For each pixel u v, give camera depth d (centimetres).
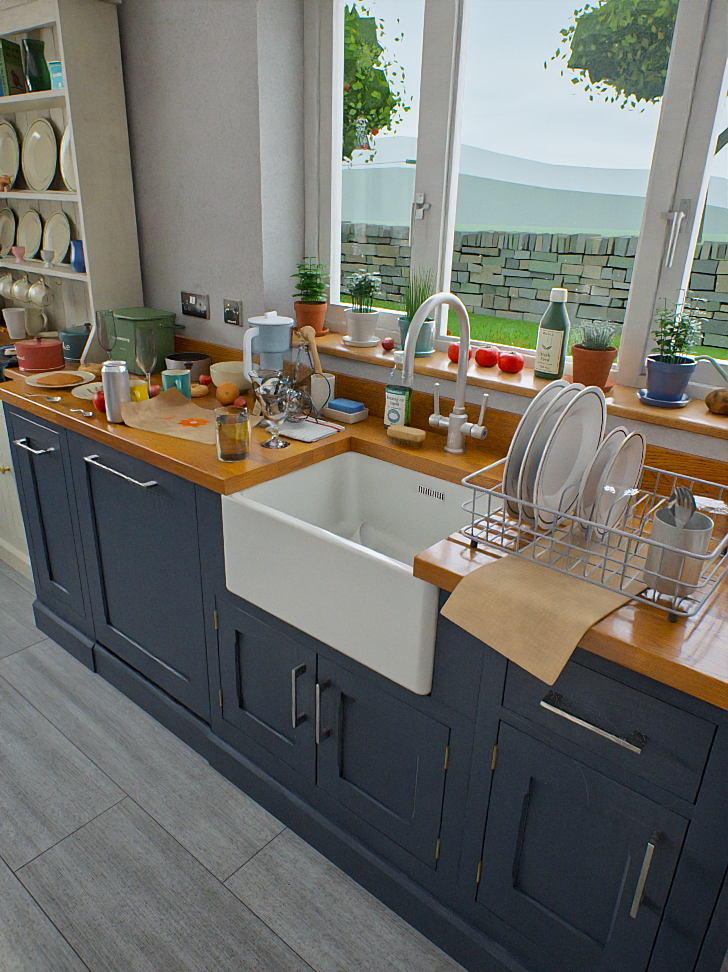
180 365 225.0
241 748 184.1
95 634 225.3
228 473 154.2
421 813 143.0
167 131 223.4
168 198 232.4
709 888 104.0
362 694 144.6
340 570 135.6
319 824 165.9
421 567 120.3
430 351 196.3
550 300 166.6
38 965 142.9
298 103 205.9
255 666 170.0
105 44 219.3
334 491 183.4
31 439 217.4
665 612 106.5
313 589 142.7
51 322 300.8
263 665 167.6
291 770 171.0
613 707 106.0
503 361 175.6
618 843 113.7
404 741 141.5
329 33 196.3
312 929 151.6
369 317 199.3
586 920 123.0
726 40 137.7
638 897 108.5
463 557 121.1
